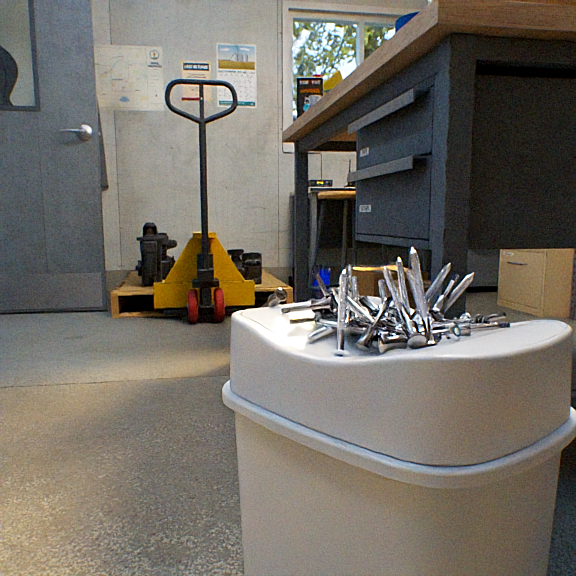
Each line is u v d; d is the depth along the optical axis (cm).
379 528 45.2
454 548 43.0
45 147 312.4
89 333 268.3
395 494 43.6
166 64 410.5
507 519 45.4
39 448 134.7
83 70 310.1
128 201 419.8
